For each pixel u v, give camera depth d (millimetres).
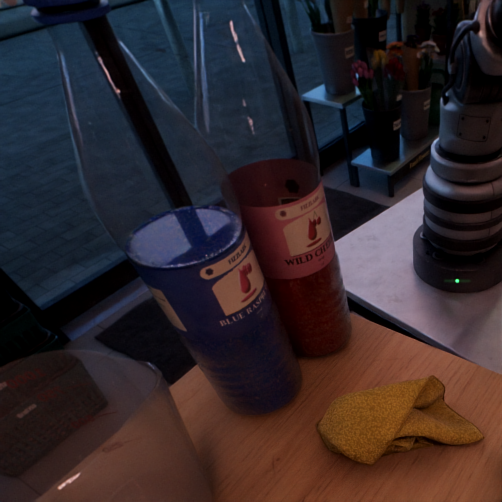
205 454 367
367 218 2241
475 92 479
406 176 2521
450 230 635
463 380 413
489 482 348
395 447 360
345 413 333
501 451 365
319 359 432
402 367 424
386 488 346
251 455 366
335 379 416
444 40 2313
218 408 396
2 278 1456
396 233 806
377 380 414
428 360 429
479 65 452
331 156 2598
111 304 1855
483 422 383
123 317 1792
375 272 735
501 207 624
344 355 435
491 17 414
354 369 423
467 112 520
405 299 692
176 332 1742
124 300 1870
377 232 809
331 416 340
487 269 669
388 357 432
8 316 1147
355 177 2403
